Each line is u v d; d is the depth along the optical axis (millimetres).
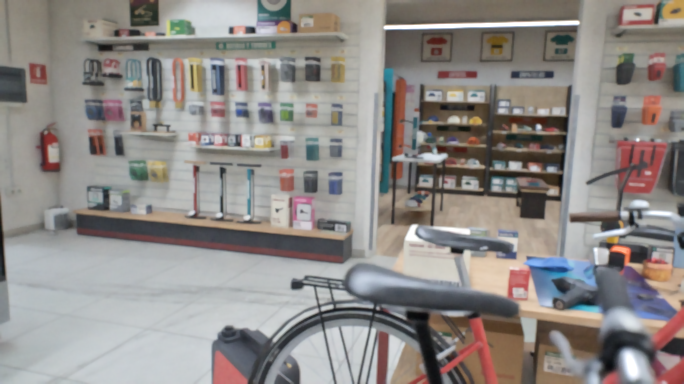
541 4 7115
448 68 8921
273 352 1523
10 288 3485
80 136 5299
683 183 3614
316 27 4157
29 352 2562
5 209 4890
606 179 3892
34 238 4891
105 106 4940
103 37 4772
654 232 2893
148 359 2526
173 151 4976
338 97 4415
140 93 4995
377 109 4354
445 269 1802
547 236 5651
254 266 4173
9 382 2273
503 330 1989
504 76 8672
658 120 3737
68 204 5469
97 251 4491
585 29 3810
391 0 4303
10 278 3696
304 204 4421
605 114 3833
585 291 1728
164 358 2542
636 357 428
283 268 4140
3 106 4796
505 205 7781
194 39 4586
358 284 758
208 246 4665
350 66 4349
